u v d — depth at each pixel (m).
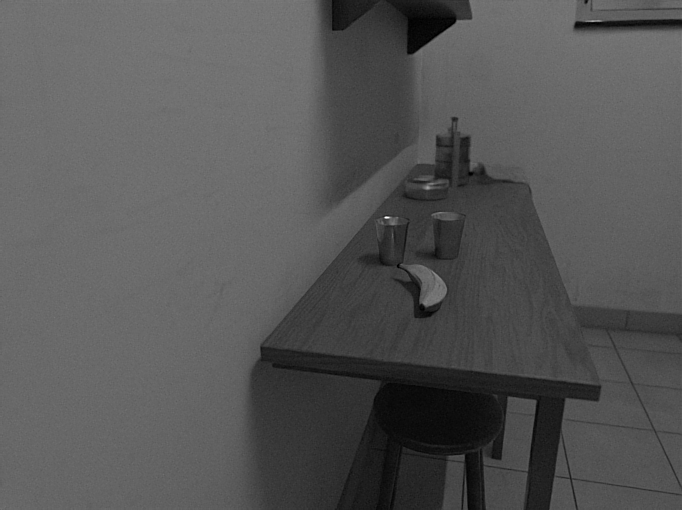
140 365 0.484
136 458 0.487
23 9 0.335
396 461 1.091
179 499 0.568
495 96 2.311
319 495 1.145
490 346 0.704
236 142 0.641
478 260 1.041
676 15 2.170
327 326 0.764
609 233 2.367
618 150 2.258
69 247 0.389
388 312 0.809
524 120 2.312
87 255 0.407
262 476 0.804
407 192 1.600
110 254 0.433
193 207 0.555
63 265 0.384
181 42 0.511
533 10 2.178
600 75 2.190
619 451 1.660
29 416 0.363
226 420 0.668
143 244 0.476
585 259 2.425
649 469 1.581
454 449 1.003
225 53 0.598
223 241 0.627
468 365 0.657
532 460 0.705
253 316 0.729
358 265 1.016
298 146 0.858
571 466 1.597
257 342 0.749
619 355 2.245
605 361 2.196
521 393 0.683
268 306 0.780
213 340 0.619
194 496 0.600
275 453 0.854
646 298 2.412
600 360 2.204
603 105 2.221
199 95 0.551
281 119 0.778
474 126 2.368
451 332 0.744
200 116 0.556
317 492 1.127
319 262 1.021
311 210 0.949
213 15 0.566
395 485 1.335
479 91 2.320
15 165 0.338
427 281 0.843
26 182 0.347
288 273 0.854
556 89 2.245
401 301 0.849
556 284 0.917
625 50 2.142
